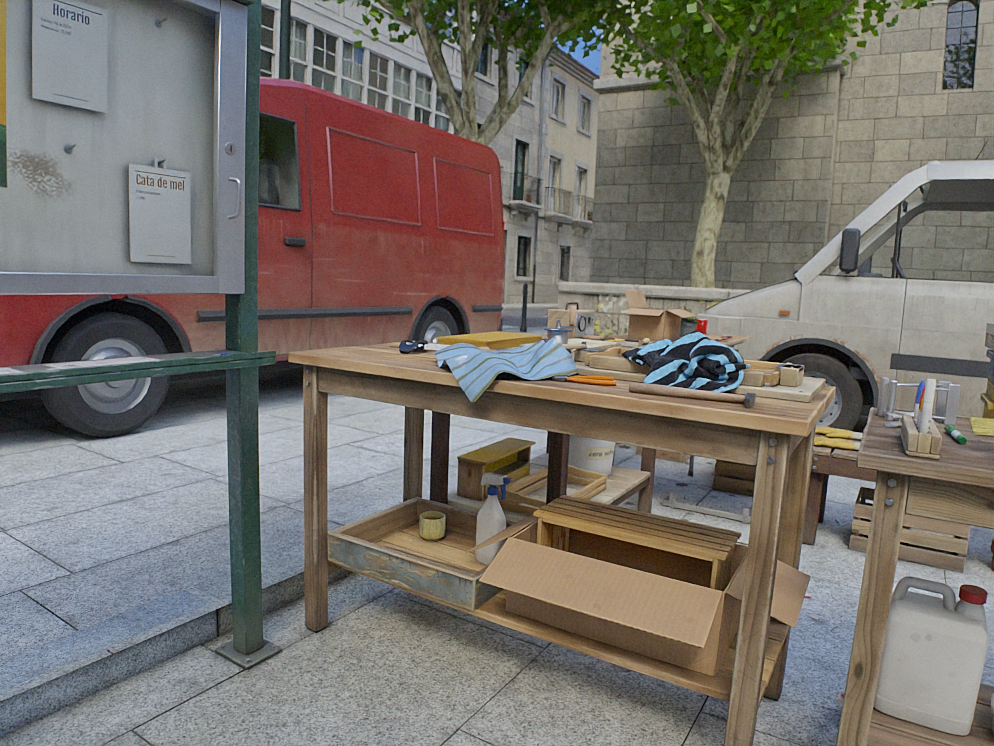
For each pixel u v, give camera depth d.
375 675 1.722
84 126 1.248
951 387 1.359
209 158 1.558
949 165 3.968
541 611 1.599
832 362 4.361
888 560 1.108
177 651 1.759
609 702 1.647
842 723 1.168
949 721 1.229
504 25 9.696
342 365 1.713
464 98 9.180
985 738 1.217
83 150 1.311
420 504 2.209
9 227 1.212
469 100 9.162
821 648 1.925
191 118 1.506
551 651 1.875
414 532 2.146
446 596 1.686
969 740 1.212
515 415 1.490
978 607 1.227
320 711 1.562
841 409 4.358
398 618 2.026
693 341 1.498
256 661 1.733
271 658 1.772
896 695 1.280
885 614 1.117
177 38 1.451
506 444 2.655
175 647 1.753
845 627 2.052
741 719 1.268
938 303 3.971
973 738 1.218
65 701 1.505
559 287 8.875
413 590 1.760
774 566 1.226
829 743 1.500
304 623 1.965
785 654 1.640
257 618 1.772
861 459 1.097
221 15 1.460
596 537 1.833
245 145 1.587
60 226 1.291
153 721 1.481
